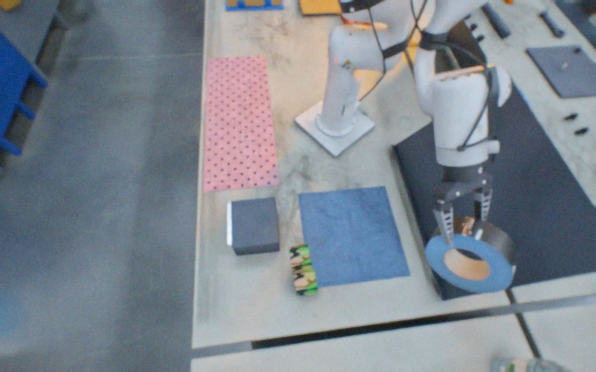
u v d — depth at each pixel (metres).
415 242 0.782
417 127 0.968
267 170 0.864
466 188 0.498
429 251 0.592
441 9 0.465
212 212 0.797
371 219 0.807
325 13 1.229
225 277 0.719
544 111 1.026
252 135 0.921
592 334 0.696
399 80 1.068
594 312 0.719
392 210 0.823
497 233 0.519
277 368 0.635
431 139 0.816
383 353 0.657
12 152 1.802
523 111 0.653
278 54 1.105
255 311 0.686
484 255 0.517
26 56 1.944
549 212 0.583
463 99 0.436
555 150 0.595
